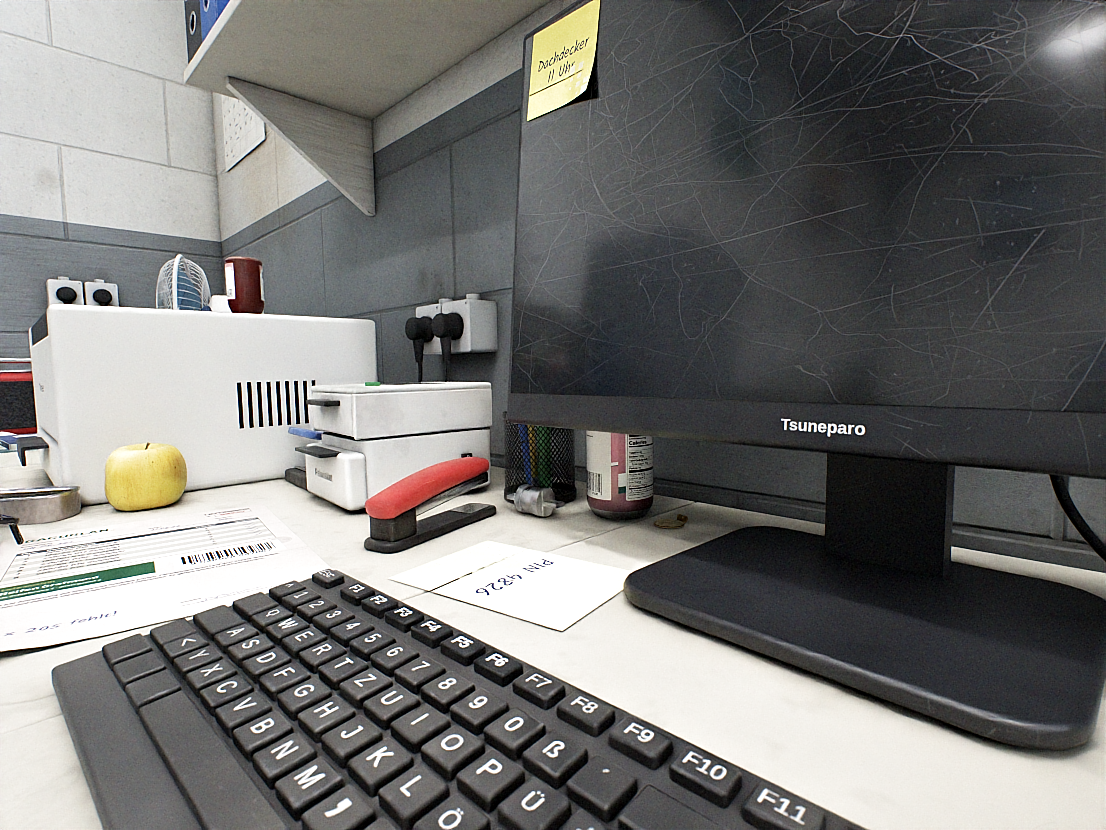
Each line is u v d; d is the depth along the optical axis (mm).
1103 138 222
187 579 402
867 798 191
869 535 375
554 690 214
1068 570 393
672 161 370
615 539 482
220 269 1795
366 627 271
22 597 374
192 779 179
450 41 824
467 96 874
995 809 185
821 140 301
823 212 299
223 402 725
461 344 841
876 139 281
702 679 265
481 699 211
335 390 599
